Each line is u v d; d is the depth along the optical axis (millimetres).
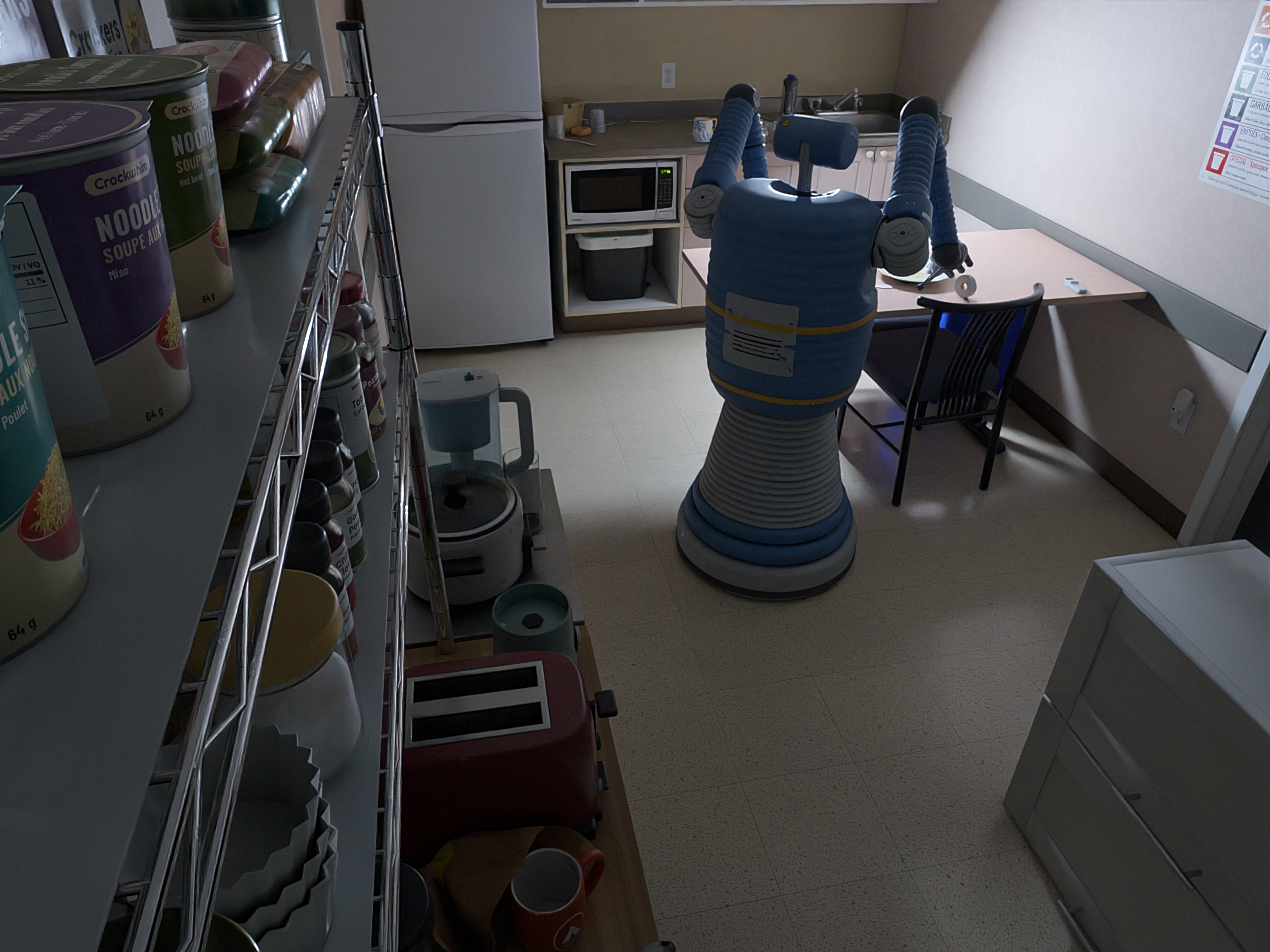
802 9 4322
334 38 2966
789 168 4119
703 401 3858
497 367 4124
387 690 1007
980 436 3552
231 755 240
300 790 437
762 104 4512
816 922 1894
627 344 4347
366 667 609
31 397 219
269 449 322
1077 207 3358
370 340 905
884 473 3382
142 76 366
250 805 451
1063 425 3567
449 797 950
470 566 1310
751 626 2664
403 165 3707
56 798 195
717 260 2379
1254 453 2795
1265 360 2618
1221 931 1508
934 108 2404
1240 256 2680
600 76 4301
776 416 2505
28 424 217
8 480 212
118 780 199
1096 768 1787
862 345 2426
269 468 312
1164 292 2966
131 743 208
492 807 971
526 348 4300
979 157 3945
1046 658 2560
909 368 3107
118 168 280
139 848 411
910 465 3431
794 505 2649
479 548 1329
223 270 423
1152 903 1677
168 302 319
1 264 205
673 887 1959
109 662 230
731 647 2589
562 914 884
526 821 995
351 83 876
